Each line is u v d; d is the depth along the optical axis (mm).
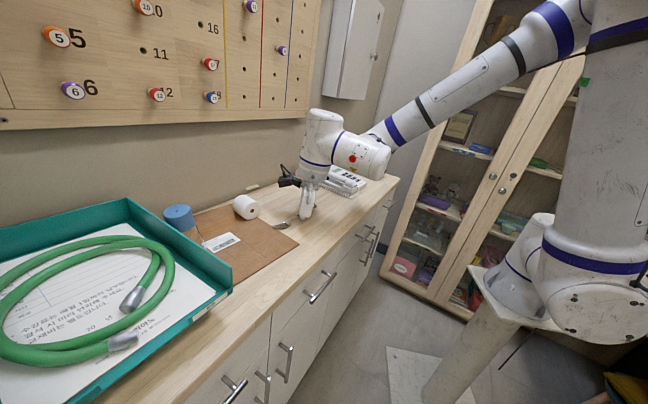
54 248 395
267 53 676
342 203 920
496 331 797
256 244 611
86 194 466
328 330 1166
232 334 402
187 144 604
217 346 381
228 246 586
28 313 313
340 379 1138
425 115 627
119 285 372
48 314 316
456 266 1424
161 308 351
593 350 1463
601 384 1351
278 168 967
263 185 924
